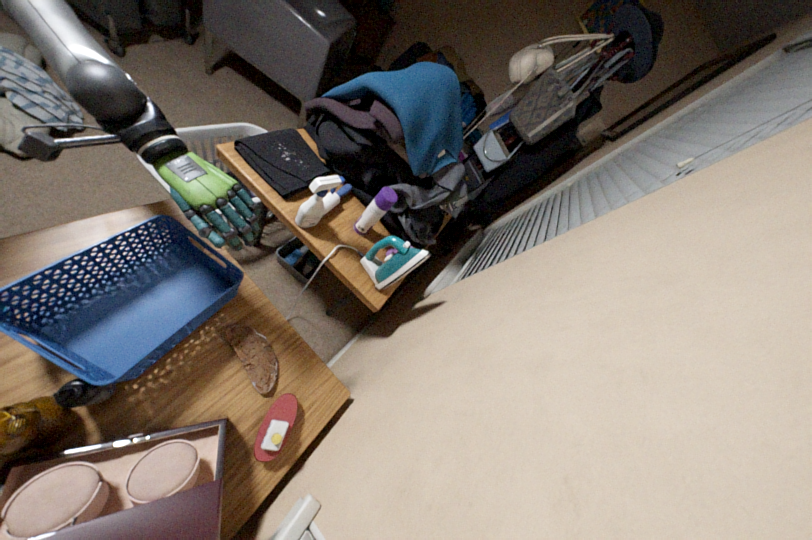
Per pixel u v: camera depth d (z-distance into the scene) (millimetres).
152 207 519
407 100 704
